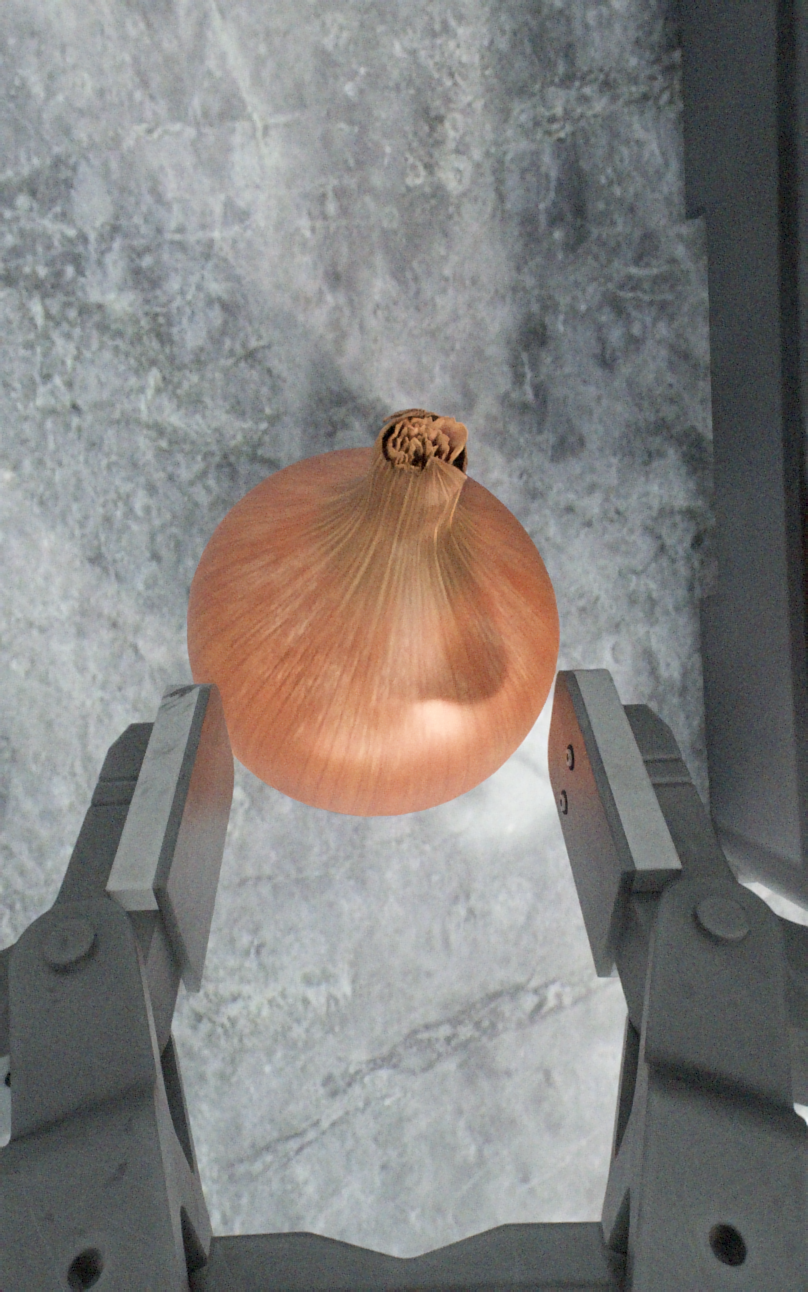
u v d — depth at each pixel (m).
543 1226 0.067
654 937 0.085
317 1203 0.210
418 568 0.130
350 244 0.200
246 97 0.196
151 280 0.196
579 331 0.206
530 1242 0.067
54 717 0.198
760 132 0.171
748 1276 0.059
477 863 0.210
